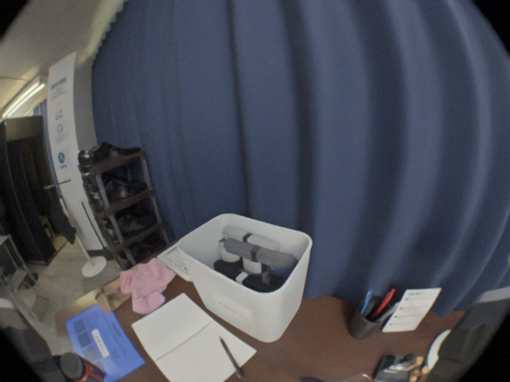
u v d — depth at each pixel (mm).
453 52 94
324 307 400
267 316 265
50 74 783
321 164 311
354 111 287
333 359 240
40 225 1212
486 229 123
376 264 299
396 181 245
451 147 180
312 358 258
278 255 352
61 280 1014
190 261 341
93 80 1233
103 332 275
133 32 537
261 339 322
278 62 339
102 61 975
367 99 274
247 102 355
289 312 330
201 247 446
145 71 547
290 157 415
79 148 1229
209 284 332
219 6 346
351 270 397
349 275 405
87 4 361
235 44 322
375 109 266
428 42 137
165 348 286
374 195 312
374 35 193
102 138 1308
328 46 234
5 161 591
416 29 137
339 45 238
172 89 509
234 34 313
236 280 366
